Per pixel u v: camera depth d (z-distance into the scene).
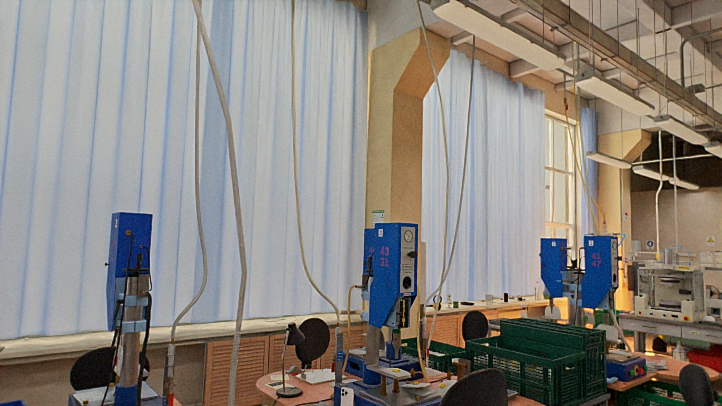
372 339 2.372
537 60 3.140
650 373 3.201
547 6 3.769
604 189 8.986
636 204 10.400
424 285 5.311
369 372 2.346
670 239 9.821
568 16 3.991
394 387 2.235
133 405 1.907
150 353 3.956
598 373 2.874
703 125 10.442
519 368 2.711
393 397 2.152
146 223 2.083
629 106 4.064
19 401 2.177
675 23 5.776
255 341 4.228
